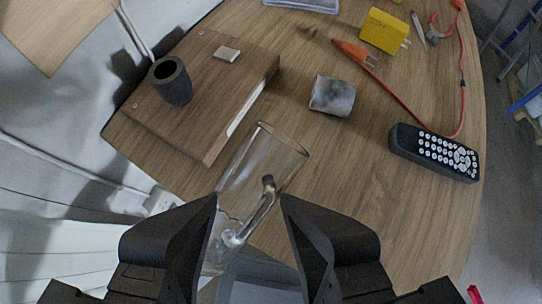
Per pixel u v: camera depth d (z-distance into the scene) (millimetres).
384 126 274
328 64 310
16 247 254
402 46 297
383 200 242
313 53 318
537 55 865
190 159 265
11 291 230
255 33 336
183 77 213
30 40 117
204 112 252
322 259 102
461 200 234
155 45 303
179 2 291
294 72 305
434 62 319
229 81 266
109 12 186
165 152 269
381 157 260
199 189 252
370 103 287
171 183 255
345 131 273
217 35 296
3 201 149
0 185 142
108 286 53
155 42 299
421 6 387
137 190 449
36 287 316
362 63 307
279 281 775
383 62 314
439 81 303
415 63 315
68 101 210
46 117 187
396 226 230
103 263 600
